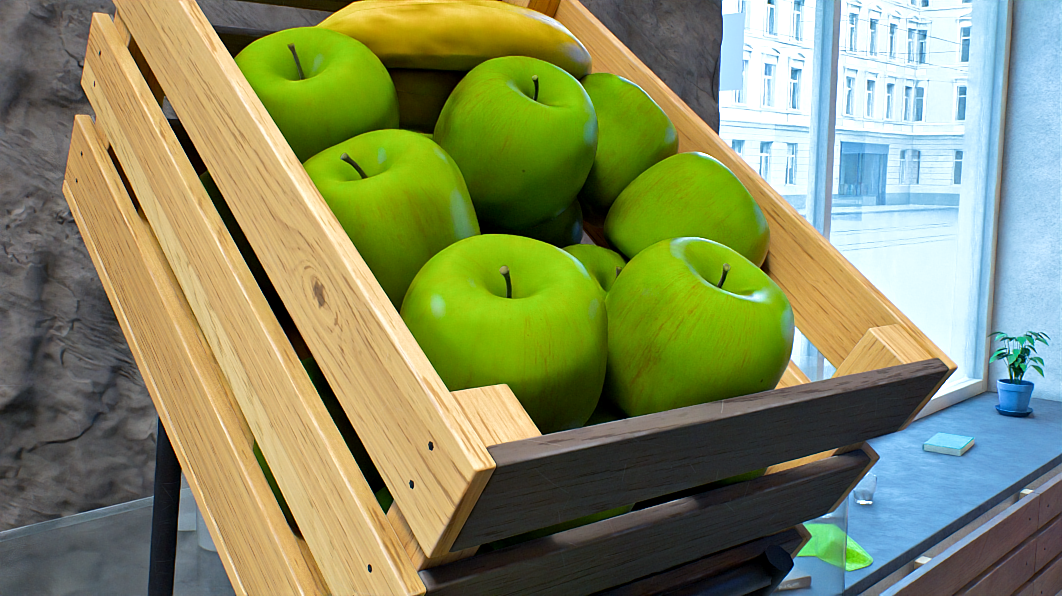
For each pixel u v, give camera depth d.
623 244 0.501
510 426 0.321
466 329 0.338
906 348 0.467
